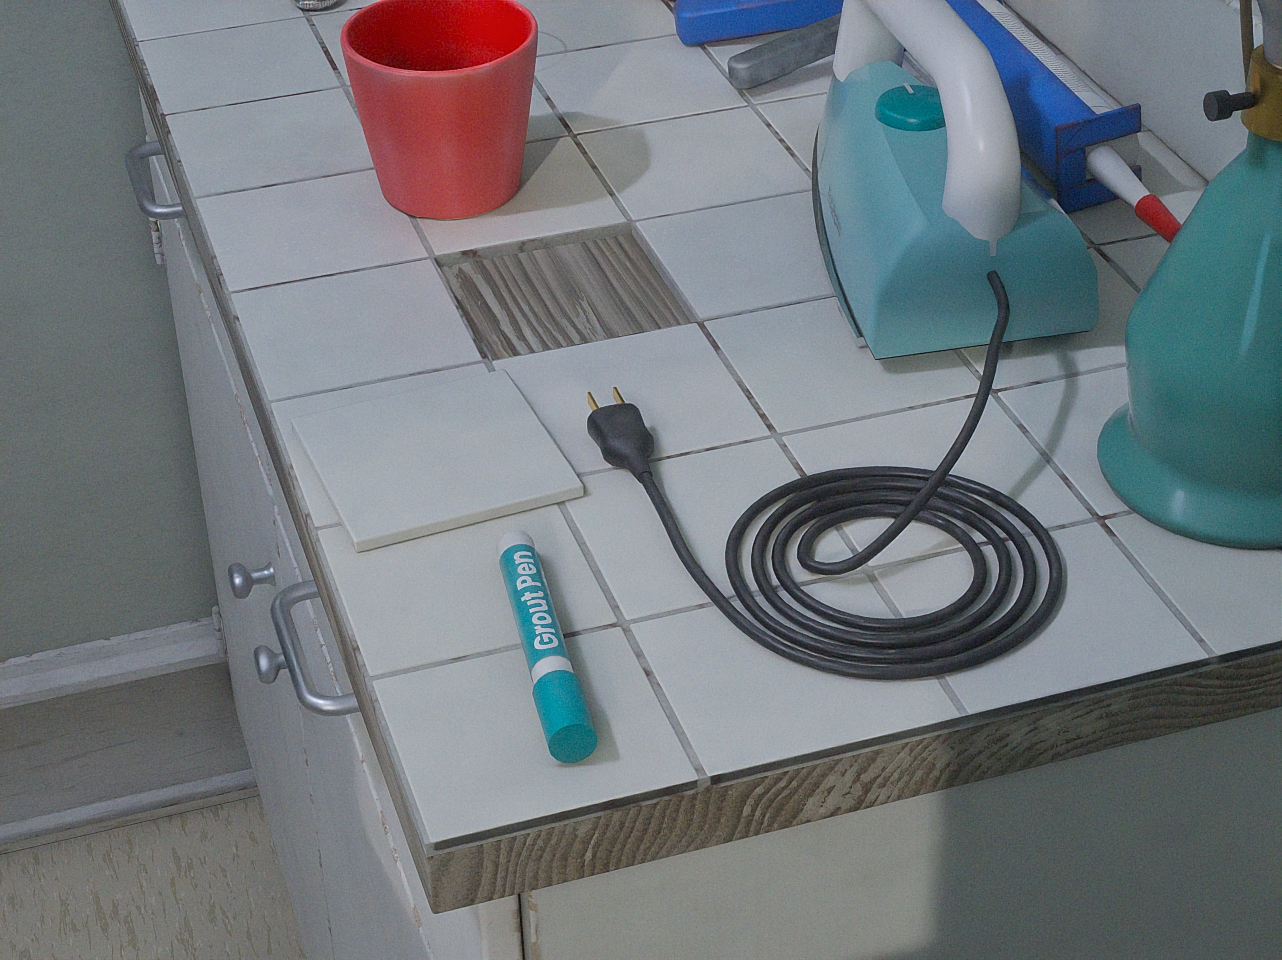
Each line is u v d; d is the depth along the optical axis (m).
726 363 1.167
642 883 0.949
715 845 0.943
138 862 2.174
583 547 1.045
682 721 0.946
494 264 1.267
